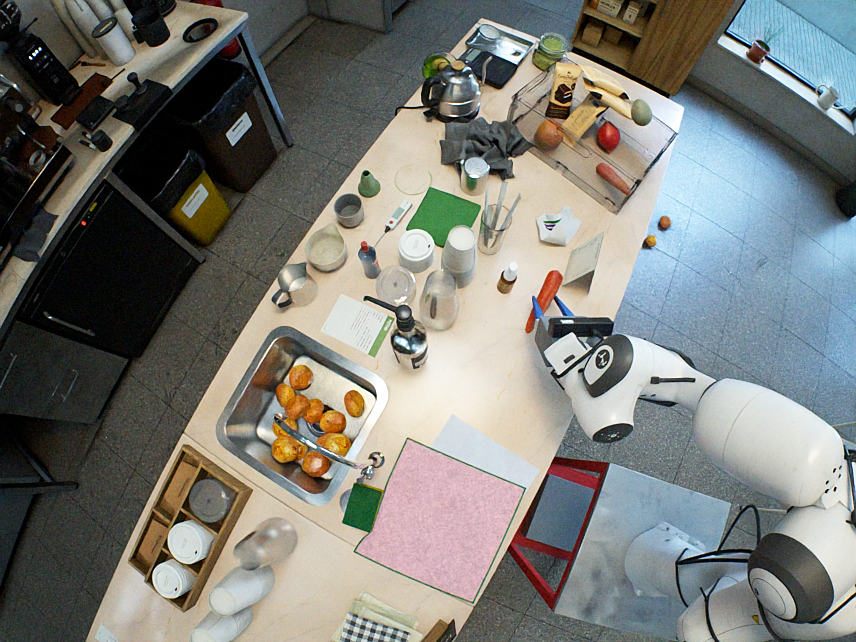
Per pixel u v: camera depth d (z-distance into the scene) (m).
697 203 2.259
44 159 1.065
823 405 1.930
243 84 1.667
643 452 1.862
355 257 1.034
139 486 1.748
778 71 2.121
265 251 2.101
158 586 0.728
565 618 1.644
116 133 1.232
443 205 1.067
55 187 1.170
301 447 1.019
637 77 2.472
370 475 0.850
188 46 1.358
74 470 1.743
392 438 0.918
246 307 2.016
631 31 2.146
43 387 1.343
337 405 1.091
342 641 0.773
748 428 0.369
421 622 0.805
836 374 1.983
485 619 1.643
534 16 2.690
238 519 0.854
